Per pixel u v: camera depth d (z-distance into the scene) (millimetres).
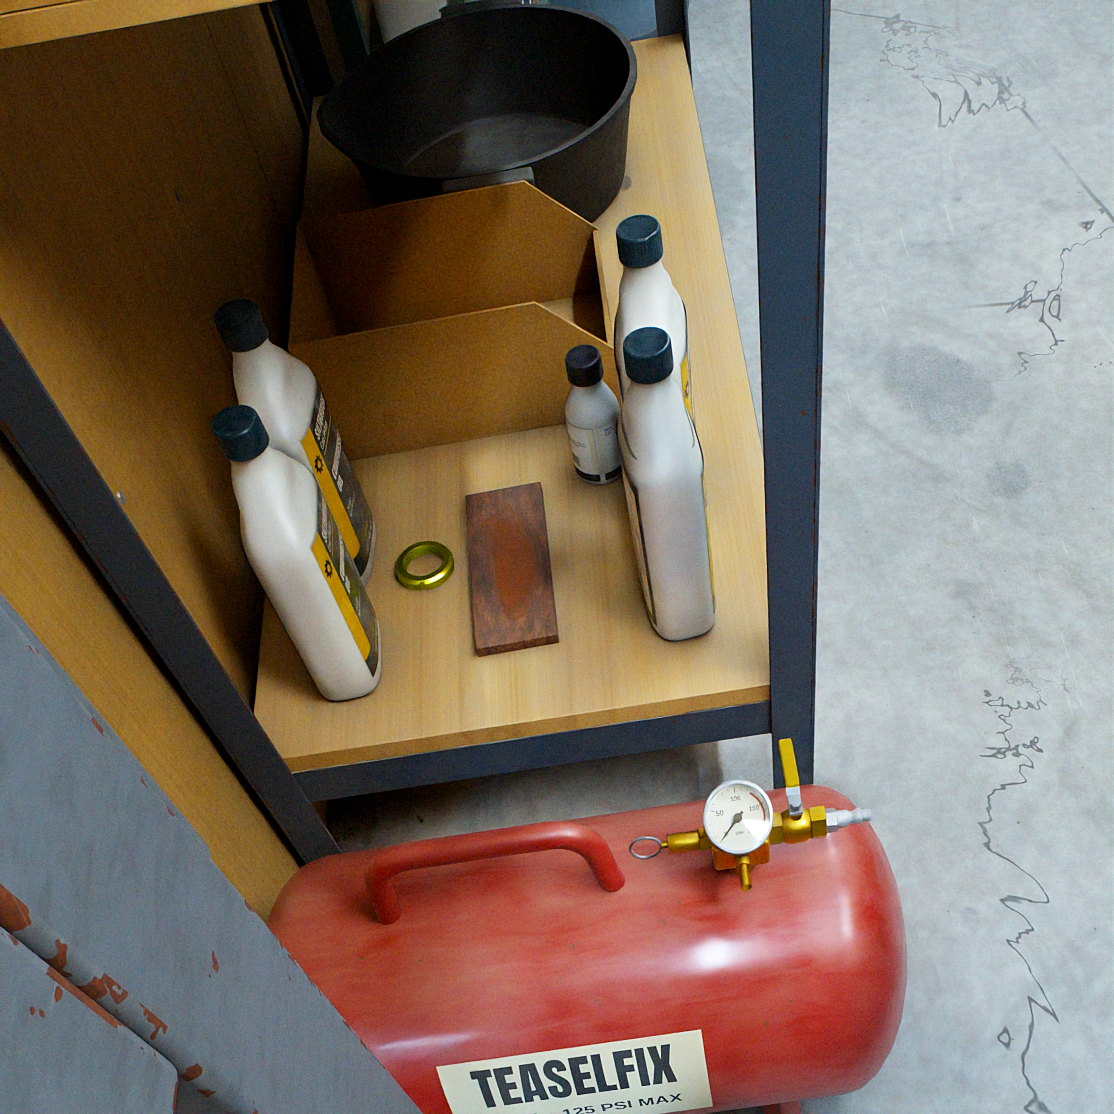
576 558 991
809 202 584
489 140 1302
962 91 1656
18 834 159
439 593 988
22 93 737
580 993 755
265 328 829
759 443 1034
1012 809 1095
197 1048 205
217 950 218
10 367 614
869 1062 805
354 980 757
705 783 1143
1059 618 1195
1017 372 1373
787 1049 779
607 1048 769
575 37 1242
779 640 858
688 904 752
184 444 921
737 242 1545
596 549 994
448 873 783
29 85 747
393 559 1013
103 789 184
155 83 957
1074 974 1010
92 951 174
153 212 919
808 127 554
